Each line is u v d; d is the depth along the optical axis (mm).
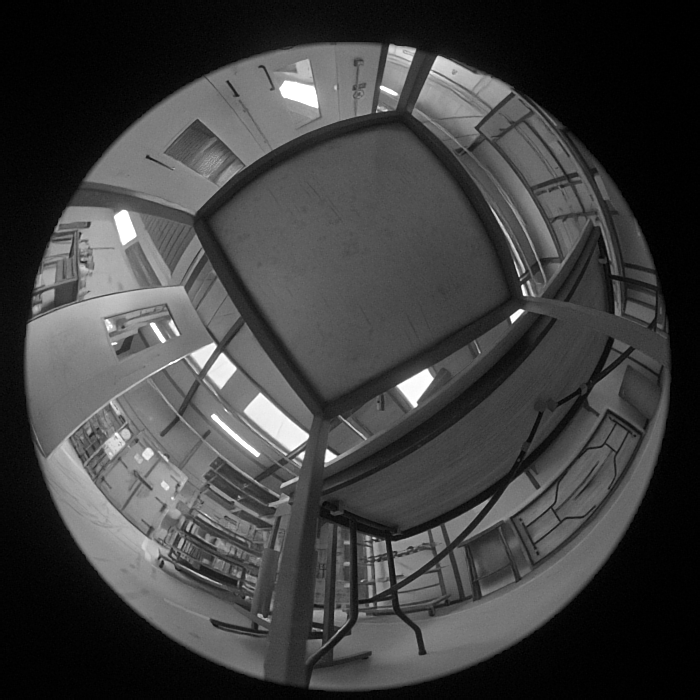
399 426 400
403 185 236
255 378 4891
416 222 267
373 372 380
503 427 419
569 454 839
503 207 2505
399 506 554
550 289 263
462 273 300
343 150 201
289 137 792
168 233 1436
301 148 191
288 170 219
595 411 725
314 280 314
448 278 306
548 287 262
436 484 505
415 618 441
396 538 661
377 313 336
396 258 297
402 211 260
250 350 4661
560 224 710
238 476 1919
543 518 628
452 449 438
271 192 239
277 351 336
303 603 71
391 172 224
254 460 5612
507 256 252
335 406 380
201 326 1863
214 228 258
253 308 319
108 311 604
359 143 192
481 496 557
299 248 290
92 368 417
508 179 1716
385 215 265
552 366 345
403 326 345
